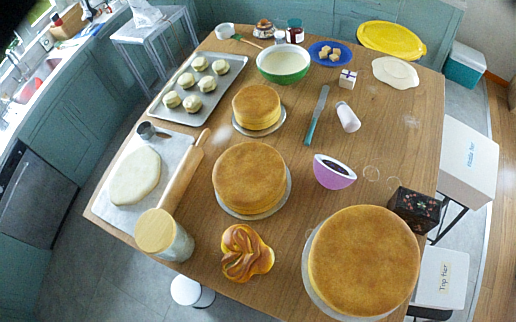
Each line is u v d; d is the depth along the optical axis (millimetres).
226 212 796
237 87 975
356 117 830
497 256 1519
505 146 1820
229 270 699
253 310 1557
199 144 849
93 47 1457
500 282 1452
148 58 2053
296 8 1932
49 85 1242
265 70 912
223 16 2247
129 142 916
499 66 1914
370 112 893
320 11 1881
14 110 1203
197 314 1565
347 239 584
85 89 1584
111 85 1808
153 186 822
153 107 971
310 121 893
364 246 576
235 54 1027
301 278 720
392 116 883
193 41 1658
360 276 554
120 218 809
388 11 1622
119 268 1697
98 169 2011
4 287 1251
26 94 1346
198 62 993
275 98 832
